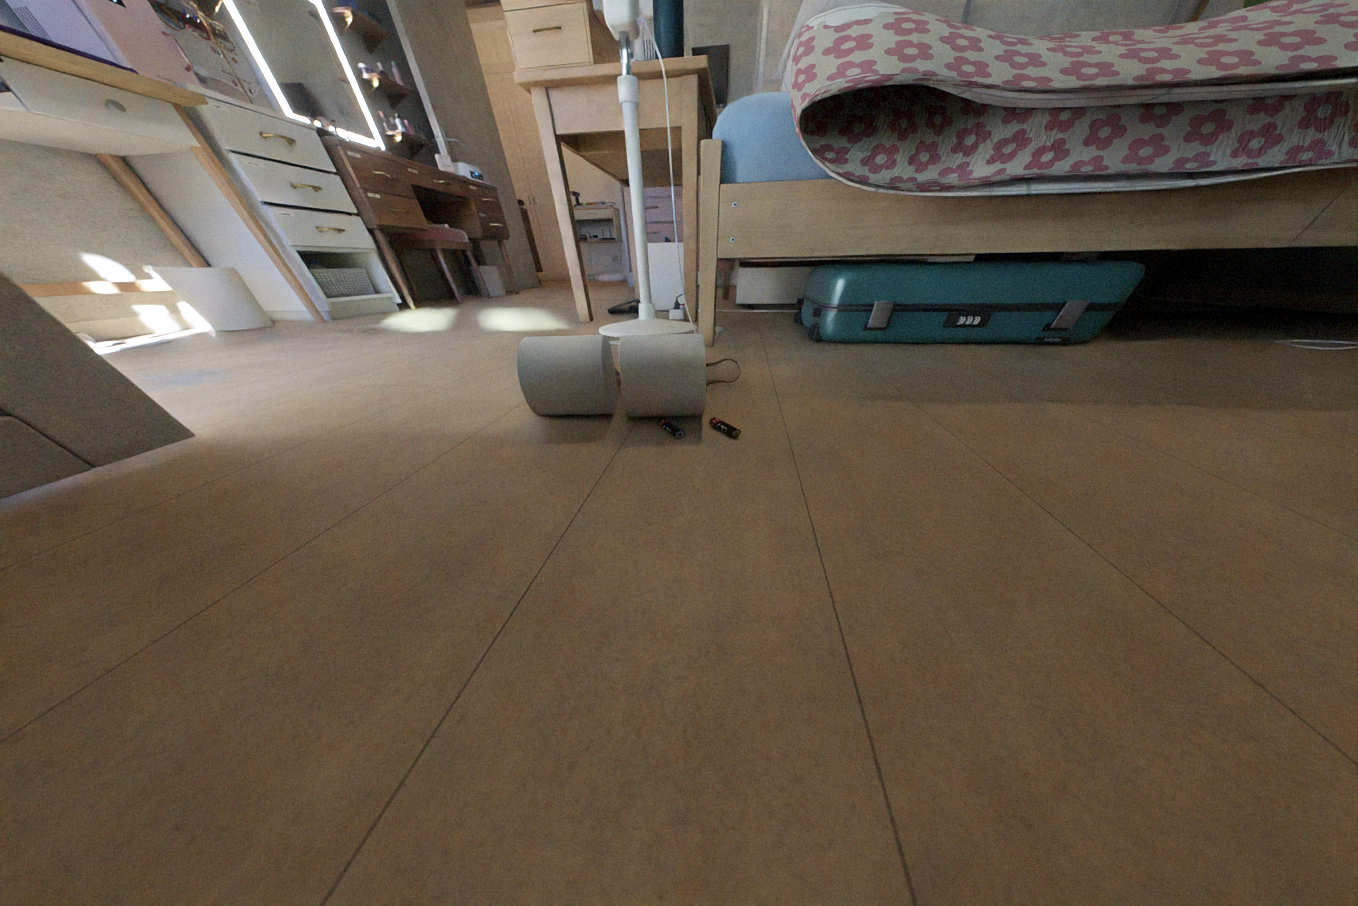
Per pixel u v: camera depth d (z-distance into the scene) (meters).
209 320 1.278
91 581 0.254
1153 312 1.333
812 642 0.204
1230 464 0.368
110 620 0.225
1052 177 0.601
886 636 0.207
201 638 0.213
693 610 0.224
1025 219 0.675
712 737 0.164
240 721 0.173
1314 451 0.389
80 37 1.008
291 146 1.293
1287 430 0.436
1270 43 0.448
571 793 0.148
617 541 0.281
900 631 0.209
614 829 0.138
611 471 0.376
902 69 0.480
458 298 2.142
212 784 0.152
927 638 0.205
